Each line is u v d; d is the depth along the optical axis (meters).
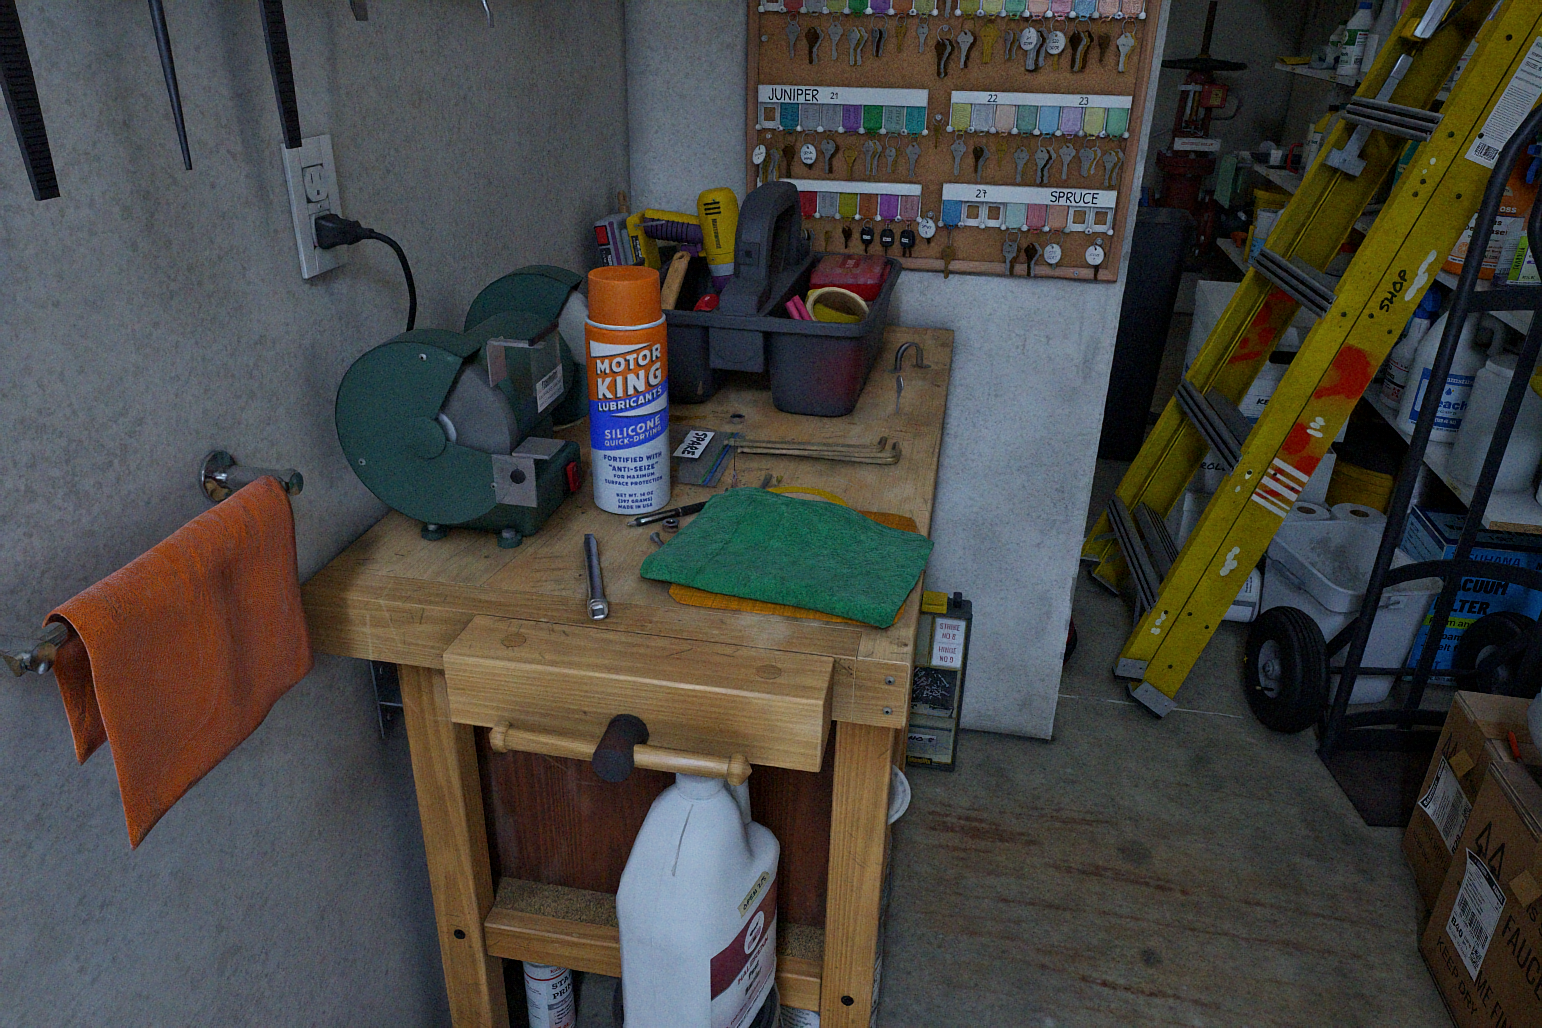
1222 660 2.432
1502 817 1.488
